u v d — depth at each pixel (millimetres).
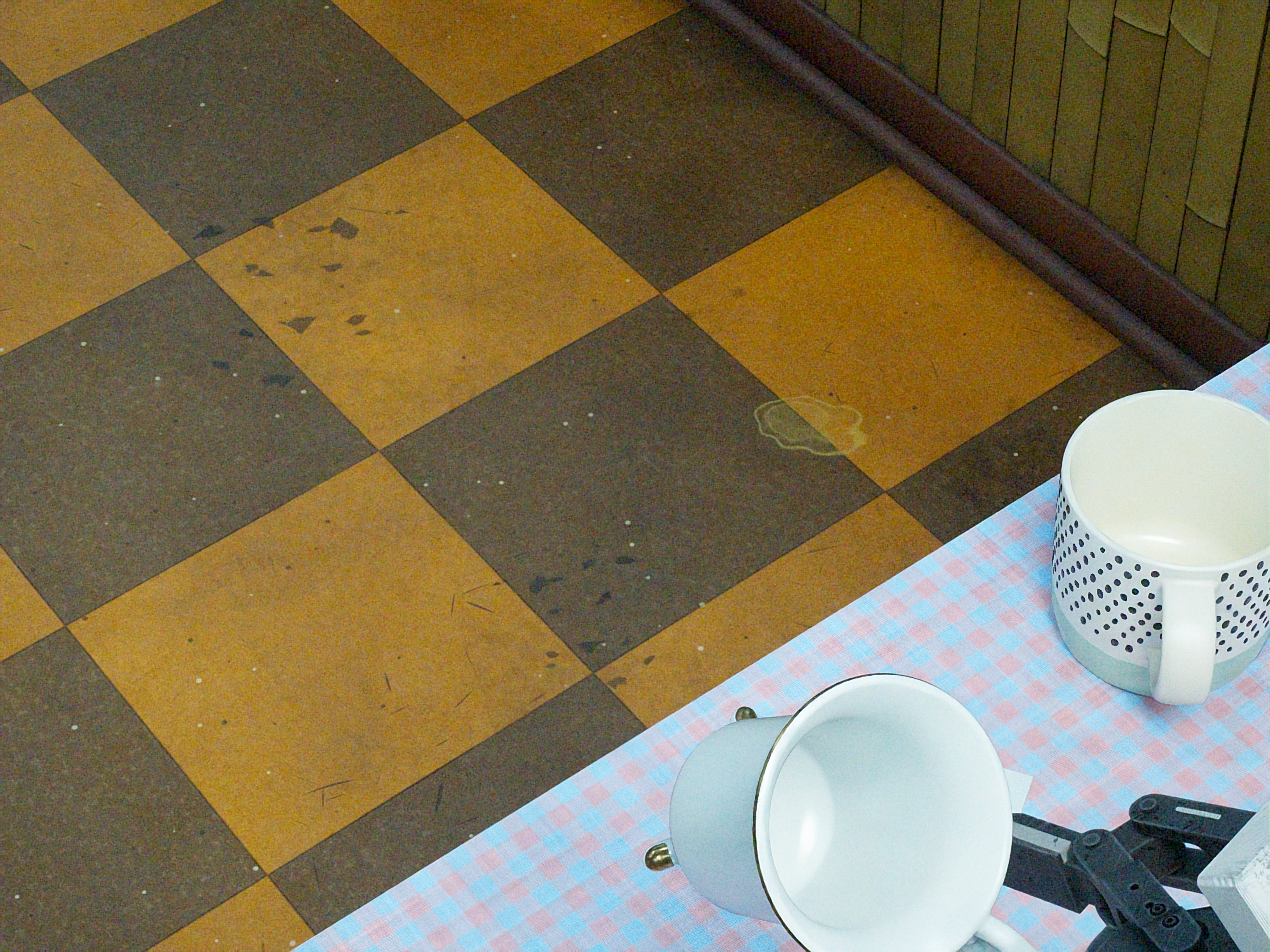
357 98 2616
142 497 2276
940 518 2237
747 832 750
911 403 2325
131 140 2583
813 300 2413
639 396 2339
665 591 2193
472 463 2292
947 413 2316
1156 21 2157
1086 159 2323
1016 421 2308
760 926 1022
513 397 2343
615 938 1020
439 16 2697
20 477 2295
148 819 2056
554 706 2118
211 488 2281
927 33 2426
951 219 2479
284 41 2677
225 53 2667
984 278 2426
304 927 1988
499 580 2205
